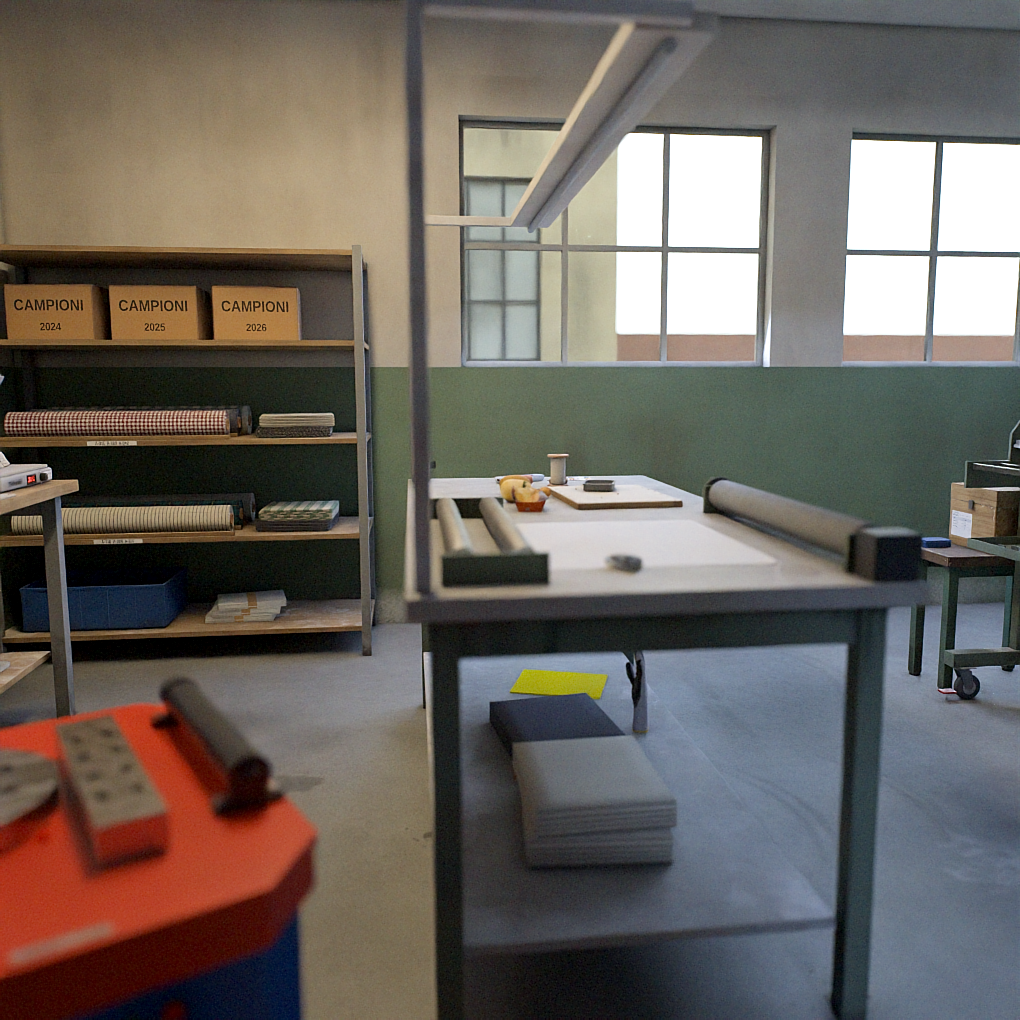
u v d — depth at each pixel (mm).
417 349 1402
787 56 4390
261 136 4146
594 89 1707
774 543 1908
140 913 949
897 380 4675
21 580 4175
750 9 4248
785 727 3120
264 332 3874
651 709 2693
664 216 4503
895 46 4447
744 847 1884
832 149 4476
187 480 4306
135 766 1200
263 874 1025
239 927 986
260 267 4123
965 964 1838
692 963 1845
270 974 1040
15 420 3730
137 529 3845
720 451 4609
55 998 885
